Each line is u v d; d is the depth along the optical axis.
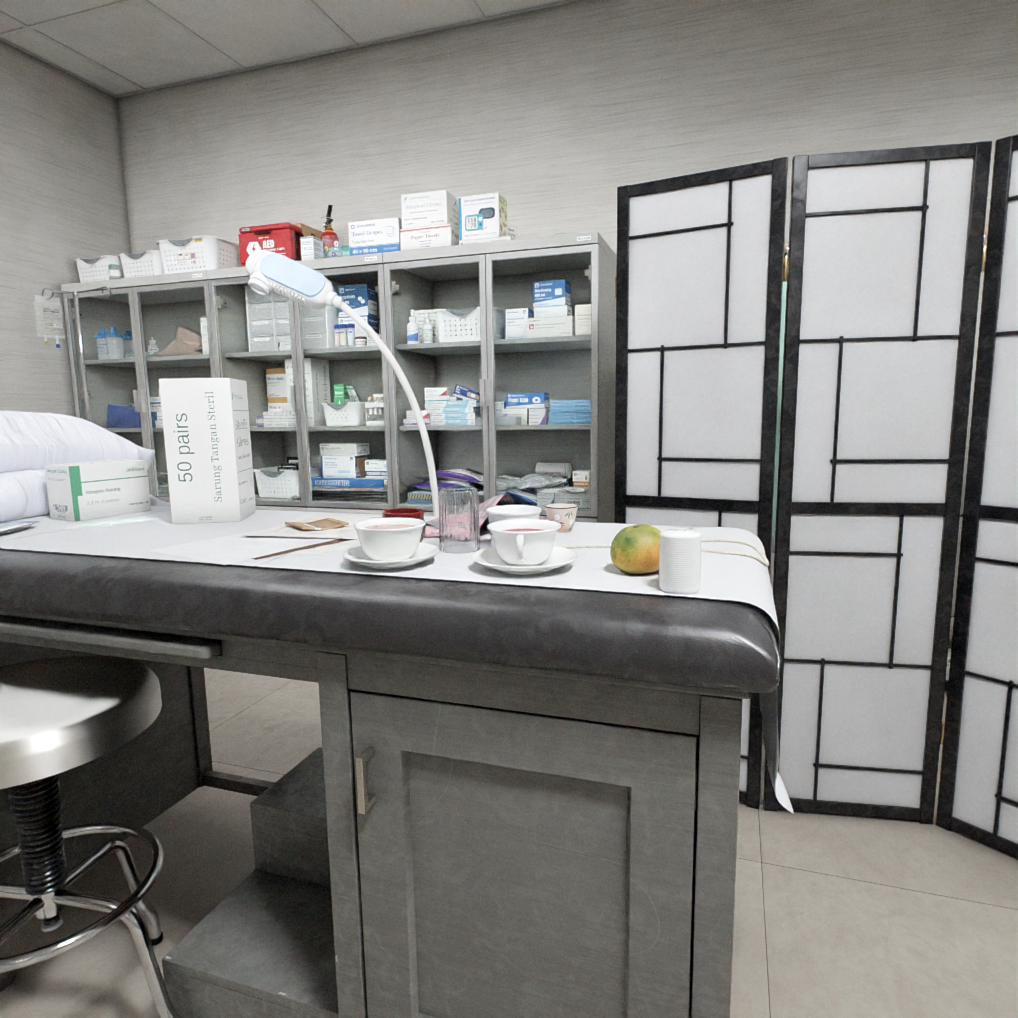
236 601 0.915
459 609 0.822
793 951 1.359
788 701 1.786
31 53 2.990
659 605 0.781
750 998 1.253
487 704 0.848
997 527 1.586
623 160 2.707
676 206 1.729
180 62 3.092
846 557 1.706
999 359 1.550
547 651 0.776
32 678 1.177
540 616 0.789
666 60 2.604
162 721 1.649
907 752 1.753
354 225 2.671
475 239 2.523
